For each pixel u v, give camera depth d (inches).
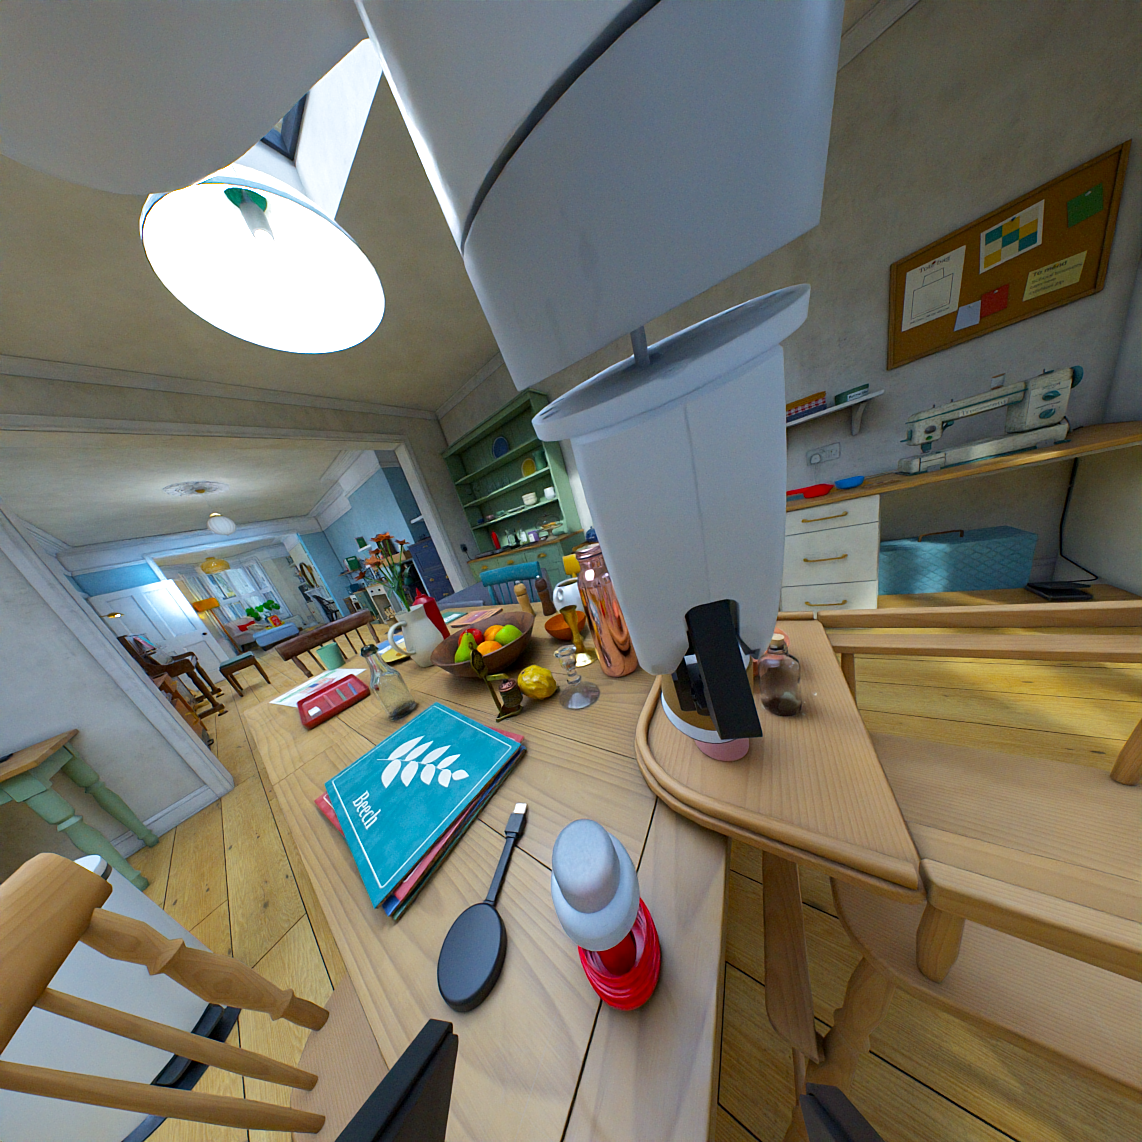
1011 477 53.44
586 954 7.80
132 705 60.90
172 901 45.63
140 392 64.74
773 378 2.05
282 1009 14.95
